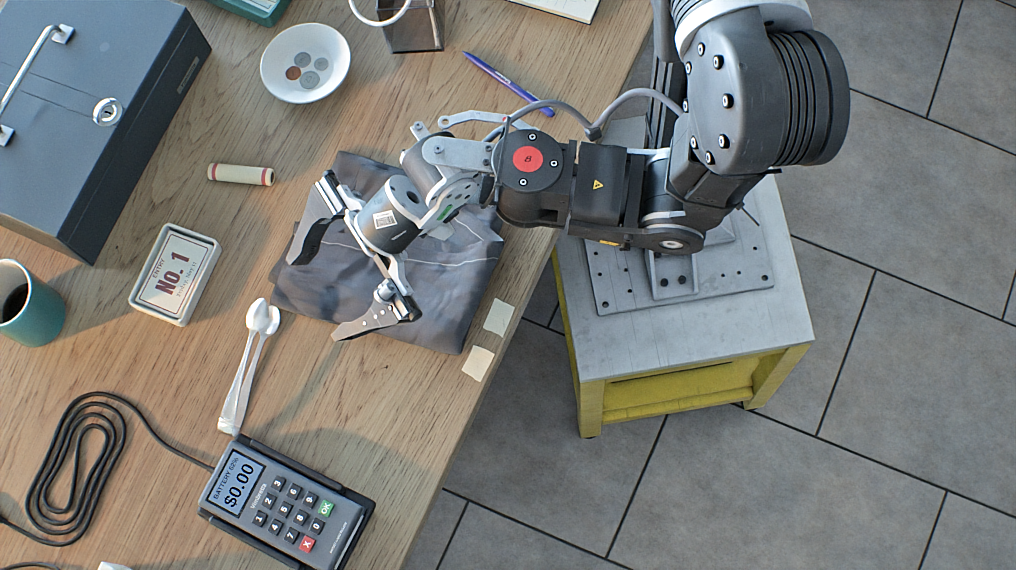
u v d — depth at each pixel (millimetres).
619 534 1846
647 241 995
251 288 1225
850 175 2016
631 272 1481
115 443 1177
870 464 1851
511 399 1930
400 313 1034
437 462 1151
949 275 1944
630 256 1488
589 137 986
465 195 1010
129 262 1245
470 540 1859
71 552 1144
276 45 1296
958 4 2115
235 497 1114
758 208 1508
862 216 1990
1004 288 1929
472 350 1184
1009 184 1990
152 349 1210
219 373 1197
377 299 1030
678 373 1773
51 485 1169
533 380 1938
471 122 1269
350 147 1270
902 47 2092
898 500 1828
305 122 1284
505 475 1889
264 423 1176
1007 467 1830
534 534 1855
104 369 1207
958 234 1967
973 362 1892
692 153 871
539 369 1943
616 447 1892
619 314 1475
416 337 1171
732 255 1479
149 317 1222
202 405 1187
